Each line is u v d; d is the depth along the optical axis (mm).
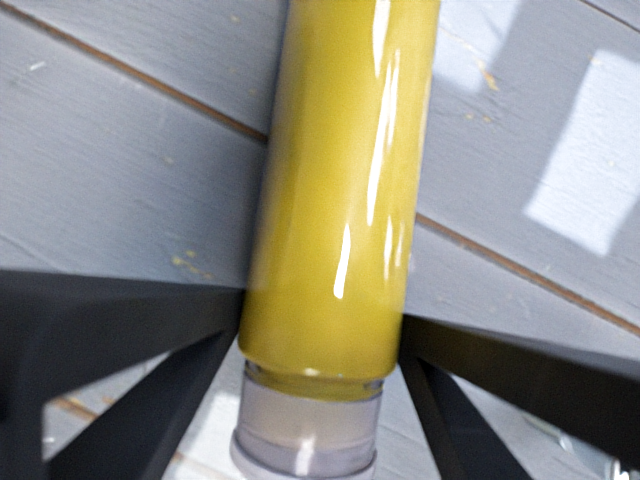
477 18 133
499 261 128
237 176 123
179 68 124
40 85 120
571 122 134
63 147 120
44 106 120
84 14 123
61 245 118
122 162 121
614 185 133
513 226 130
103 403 116
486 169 130
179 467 117
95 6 123
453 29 132
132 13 124
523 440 125
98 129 121
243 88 125
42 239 118
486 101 132
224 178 123
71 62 122
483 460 69
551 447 126
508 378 58
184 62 124
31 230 118
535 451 125
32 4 122
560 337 128
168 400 69
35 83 120
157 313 51
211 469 117
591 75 135
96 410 116
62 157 120
